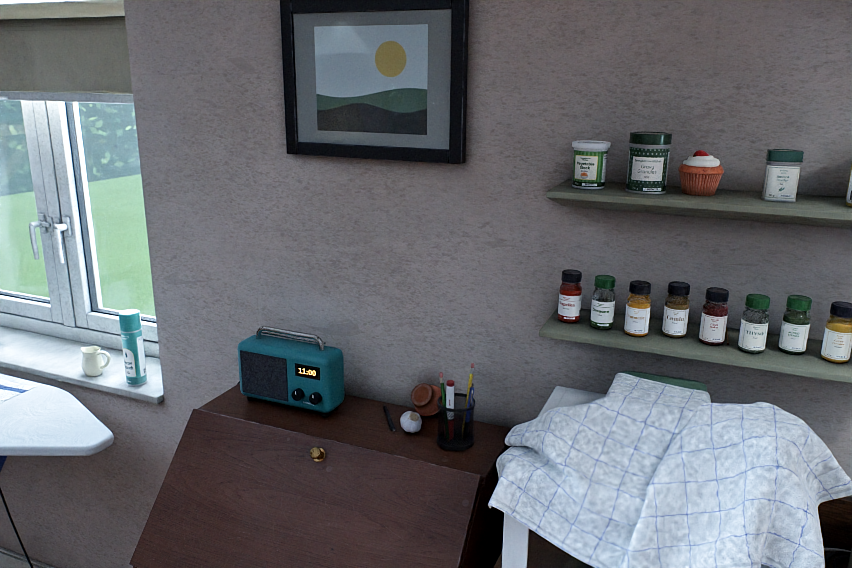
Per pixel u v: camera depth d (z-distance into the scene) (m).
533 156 1.458
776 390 1.383
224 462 1.584
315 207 1.698
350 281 1.711
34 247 2.353
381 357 1.731
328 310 1.758
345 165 1.637
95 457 2.261
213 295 1.895
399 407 1.709
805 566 0.985
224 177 1.783
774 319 1.352
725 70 1.280
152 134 1.840
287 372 1.649
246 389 1.711
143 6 1.750
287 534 1.464
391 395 1.747
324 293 1.750
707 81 1.296
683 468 1.085
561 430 1.182
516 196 1.494
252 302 1.848
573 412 1.208
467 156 1.515
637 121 1.361
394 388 1.739
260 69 1.663
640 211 1.357
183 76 1.755
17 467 2.441
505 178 1.493
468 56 1.460
